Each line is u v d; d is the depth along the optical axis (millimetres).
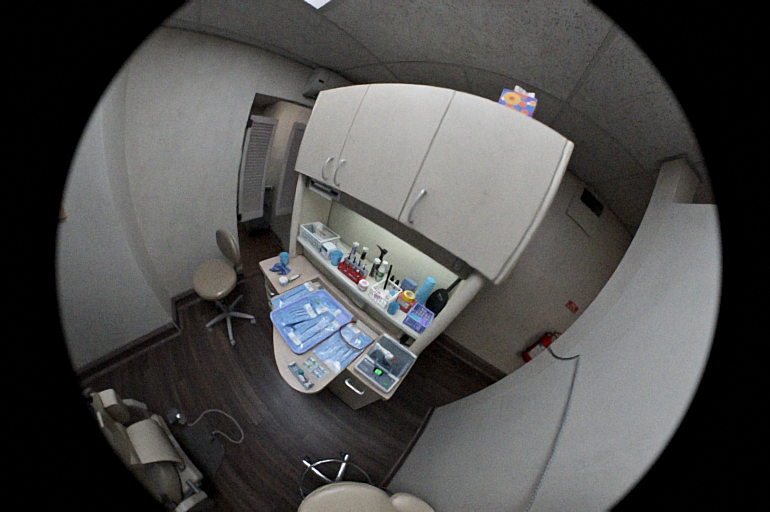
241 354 958
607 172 333
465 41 232
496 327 1529
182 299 817
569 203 822
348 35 313
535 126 217
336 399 1055
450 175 399
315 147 616
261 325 1291
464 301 499
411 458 652
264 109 1903
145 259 346
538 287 1190
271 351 1147
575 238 864
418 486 345
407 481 425
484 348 1664
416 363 1632
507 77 341
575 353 339
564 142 186
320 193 742
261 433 535
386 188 510
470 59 344
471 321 1679
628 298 170
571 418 159
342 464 535
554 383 350
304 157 673
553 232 994
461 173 381
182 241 706
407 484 397
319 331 694
